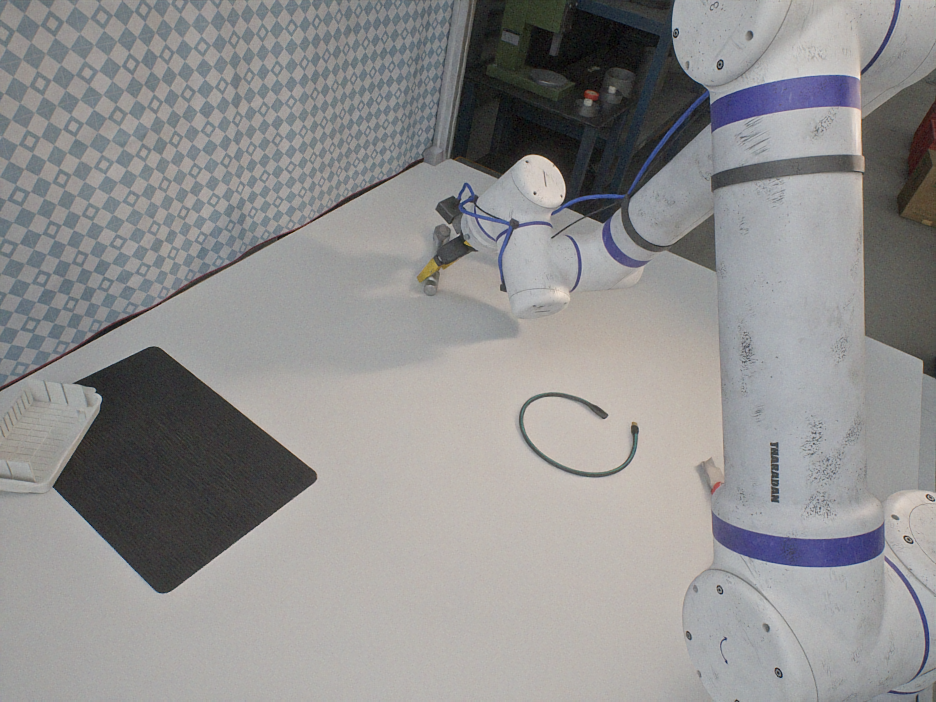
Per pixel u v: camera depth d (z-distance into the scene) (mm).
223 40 1092
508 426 1147
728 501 682
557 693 823
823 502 626
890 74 664
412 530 960
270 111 1263
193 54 1059
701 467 1154
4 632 765
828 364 613
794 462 628
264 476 982
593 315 1437
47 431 967
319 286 1347
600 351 1348
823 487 625
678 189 942
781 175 602
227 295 1277
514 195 1112
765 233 616
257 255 1389
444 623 865
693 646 724
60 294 1037
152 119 1042
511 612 892
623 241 1075
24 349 1025
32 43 843
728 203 644
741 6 587
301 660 799
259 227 1391
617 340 1385
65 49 883
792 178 600
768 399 633
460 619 872
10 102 847
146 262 1157
